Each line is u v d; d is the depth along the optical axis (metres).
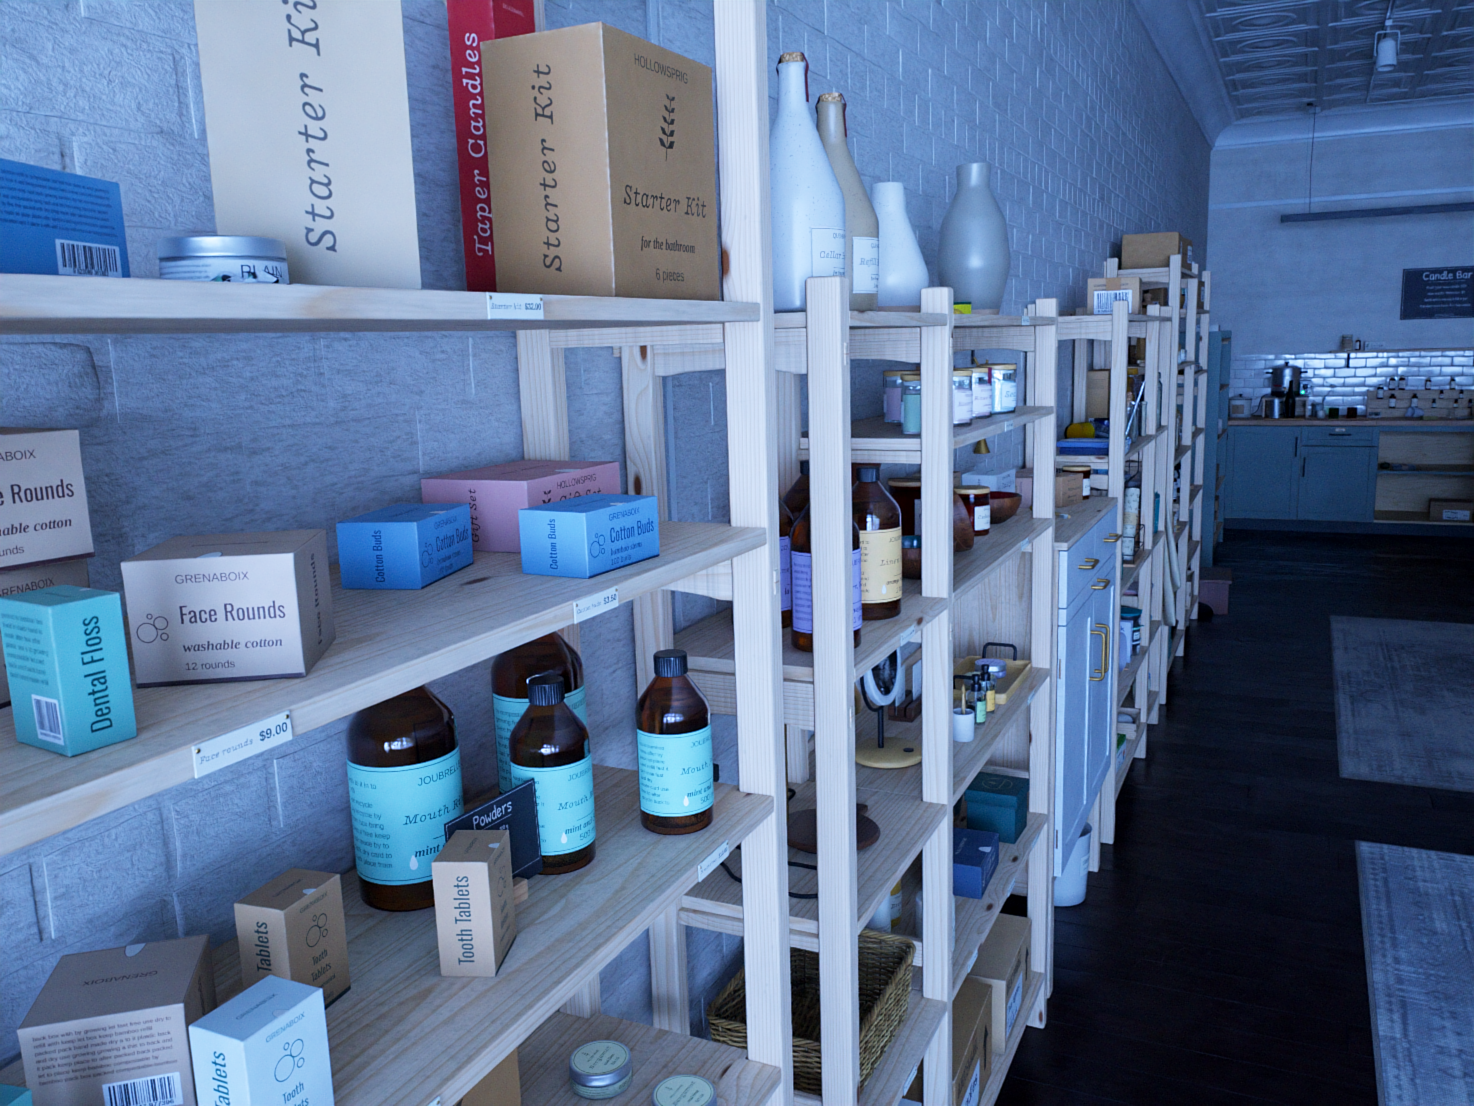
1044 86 3.767
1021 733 2.861
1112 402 3.589
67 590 0.590
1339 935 3.219
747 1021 1.323
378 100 0.740
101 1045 0.738
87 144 0.846
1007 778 2.647
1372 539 9.074
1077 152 4.345
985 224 2.383
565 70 0.949
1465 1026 2.780
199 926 0.968
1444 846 3.744
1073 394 4.520
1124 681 4.057
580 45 0.939
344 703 0.676
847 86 2.204
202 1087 0.691
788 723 1.493
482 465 1.275
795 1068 1.674
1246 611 6.906
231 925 0.997
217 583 0.679
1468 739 4.678
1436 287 9.303
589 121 0.948
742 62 1.128
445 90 1.189
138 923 0.916
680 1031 1.646
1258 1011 2.874
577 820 1.080
